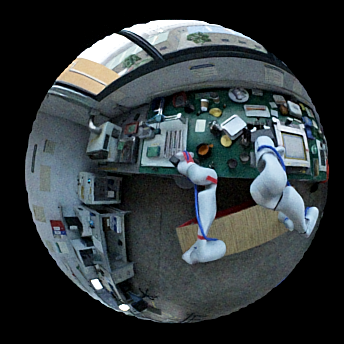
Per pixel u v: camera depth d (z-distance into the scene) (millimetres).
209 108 949
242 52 413
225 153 863
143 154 1161
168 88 1039
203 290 1360
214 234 972
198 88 962
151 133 1078
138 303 1147
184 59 634
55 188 1275
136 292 1972
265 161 243
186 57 609
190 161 622
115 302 1407
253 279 1033
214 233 973
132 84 944
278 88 569
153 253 1875
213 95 832
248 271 1143
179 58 627
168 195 1878
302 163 509
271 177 200
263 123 684
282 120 656
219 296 1181
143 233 2004
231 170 832
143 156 1158
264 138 312
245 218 879
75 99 804
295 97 476
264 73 514
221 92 912
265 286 779
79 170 1803
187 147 995
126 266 1790
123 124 1460
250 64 495
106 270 1427
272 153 261
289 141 589
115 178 2108
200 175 486
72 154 1633
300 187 1016
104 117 1598
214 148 902
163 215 1875
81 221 1438
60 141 1335
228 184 1534
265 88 674
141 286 1917
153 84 973
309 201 864
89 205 1940
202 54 552
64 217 1253
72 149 1621
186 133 997
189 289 1470
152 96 1137
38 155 844
